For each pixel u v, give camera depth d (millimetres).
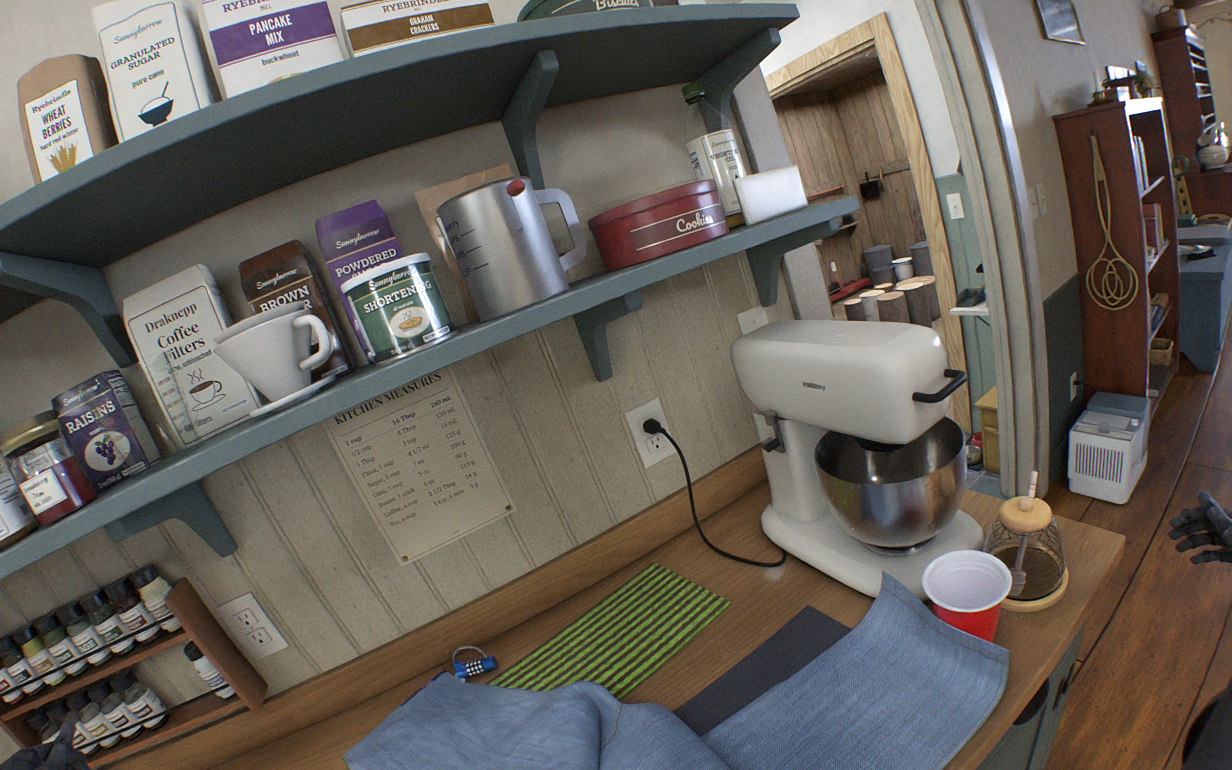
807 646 576
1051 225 1527
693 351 908
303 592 672
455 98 560
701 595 741
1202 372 1854
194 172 418
